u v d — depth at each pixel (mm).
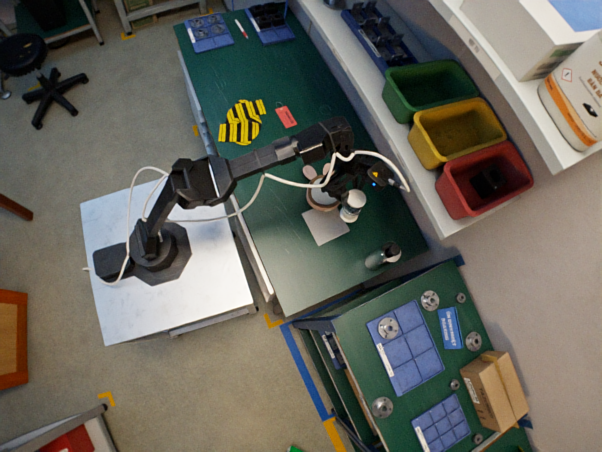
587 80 248
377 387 820
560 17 272
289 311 954
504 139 610
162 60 2143
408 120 645
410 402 819
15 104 1868
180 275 915
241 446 1525
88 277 1649
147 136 1951
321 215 1056
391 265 1043
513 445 814
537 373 753
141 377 1548
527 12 262
